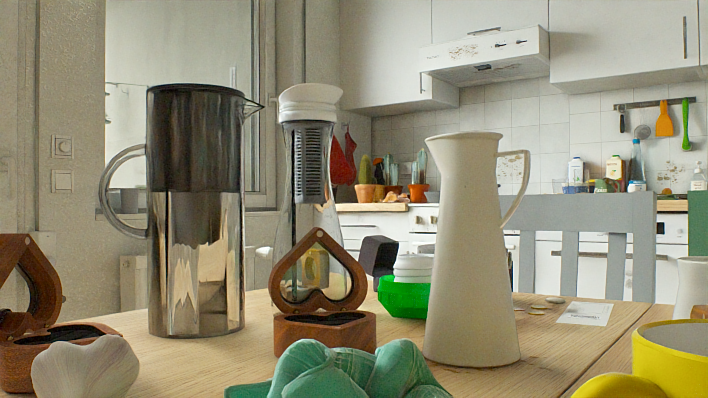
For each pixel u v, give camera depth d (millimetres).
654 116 2632
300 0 3026
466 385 460
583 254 2203
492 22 2758
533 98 2966
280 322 539
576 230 1137
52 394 373
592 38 2489
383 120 3508
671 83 2590
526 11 2660
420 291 694
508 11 2711
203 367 518
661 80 2528
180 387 460
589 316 737
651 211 1036
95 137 2187
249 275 2512
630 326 679
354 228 2928
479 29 2798
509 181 3040
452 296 523
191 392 447
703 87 2515
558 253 2259
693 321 240
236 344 605
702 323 239
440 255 540
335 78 3269
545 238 2346
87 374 375
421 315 737
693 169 2538
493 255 524
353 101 3242
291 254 585
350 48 3256
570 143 2856
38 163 1901
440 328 527
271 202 2975
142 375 493
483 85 3128
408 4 3033
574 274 1131
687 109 2519
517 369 504
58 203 1967
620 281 1078
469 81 3059
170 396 437
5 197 1807
